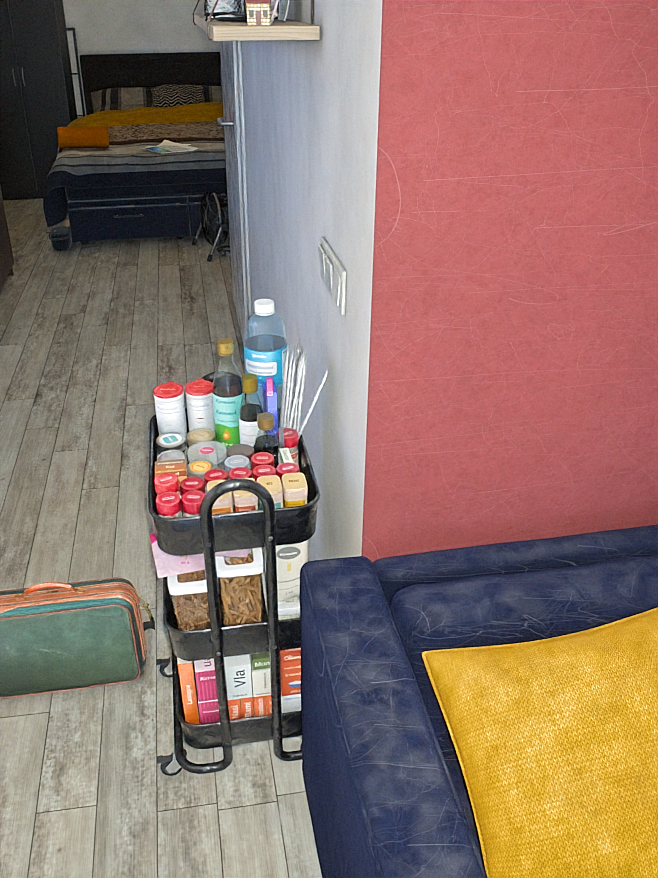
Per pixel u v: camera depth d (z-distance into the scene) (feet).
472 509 4.688
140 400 10.813
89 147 16.964
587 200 3.813
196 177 16.681
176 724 5.700
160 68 21.433
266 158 7.838
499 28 3.333
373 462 4.383
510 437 4.466
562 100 3.540
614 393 4.441
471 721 3.584
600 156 3.709
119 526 8.304
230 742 5.283
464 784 4.028
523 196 3.745
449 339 4.072
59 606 5.955
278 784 5.619
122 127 18.459
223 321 13.349
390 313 3.937
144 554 7.900
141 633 6.352
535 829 3.296
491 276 3.932
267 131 7.561
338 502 5.365
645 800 3.368
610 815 3.311
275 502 4.477
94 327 13.104
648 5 3.386
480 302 3.995
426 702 4.008
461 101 3.465
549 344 4.197
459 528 4.746
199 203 17.141
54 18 18.877
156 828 5.303
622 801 3.348
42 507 8.592
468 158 3.604
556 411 4.432
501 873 3.298
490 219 3.776
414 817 2.981
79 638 6.078
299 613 4.992
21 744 5.885
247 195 10.375
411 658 3.934
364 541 4.663
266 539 4.448
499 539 4.852
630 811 3.327
